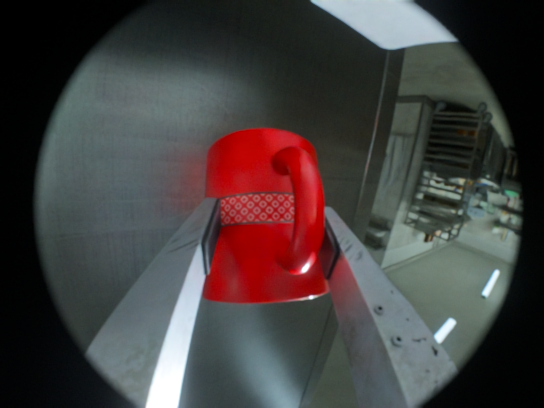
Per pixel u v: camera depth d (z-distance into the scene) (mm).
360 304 63
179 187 239
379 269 73
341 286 78
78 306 210
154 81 194
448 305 2448
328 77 301
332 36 283
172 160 227
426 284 2917
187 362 318
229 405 413
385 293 63
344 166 374
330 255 86
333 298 84
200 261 76
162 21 179
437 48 1336
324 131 326
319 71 290
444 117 2418
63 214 183
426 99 2423
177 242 72
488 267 3702
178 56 198
